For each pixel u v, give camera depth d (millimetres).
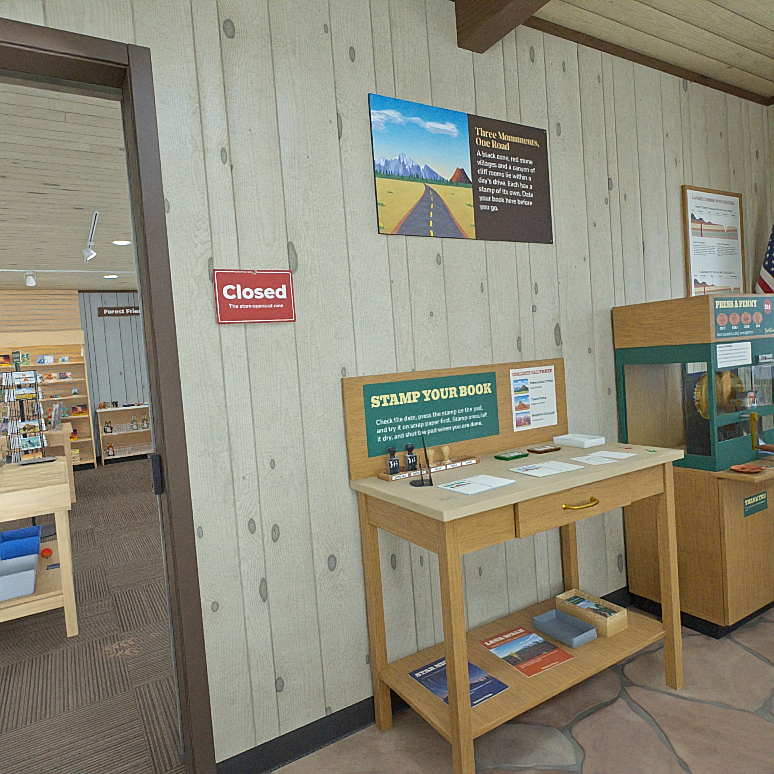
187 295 1660
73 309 8574
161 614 3025
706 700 1978
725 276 3157
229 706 1726
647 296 2808
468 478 1791
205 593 1688
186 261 1659
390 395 1985
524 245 2370
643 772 1669
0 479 3109
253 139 1763
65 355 8278
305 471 1860
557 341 2474
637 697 2021
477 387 2192
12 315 8172
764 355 2438
